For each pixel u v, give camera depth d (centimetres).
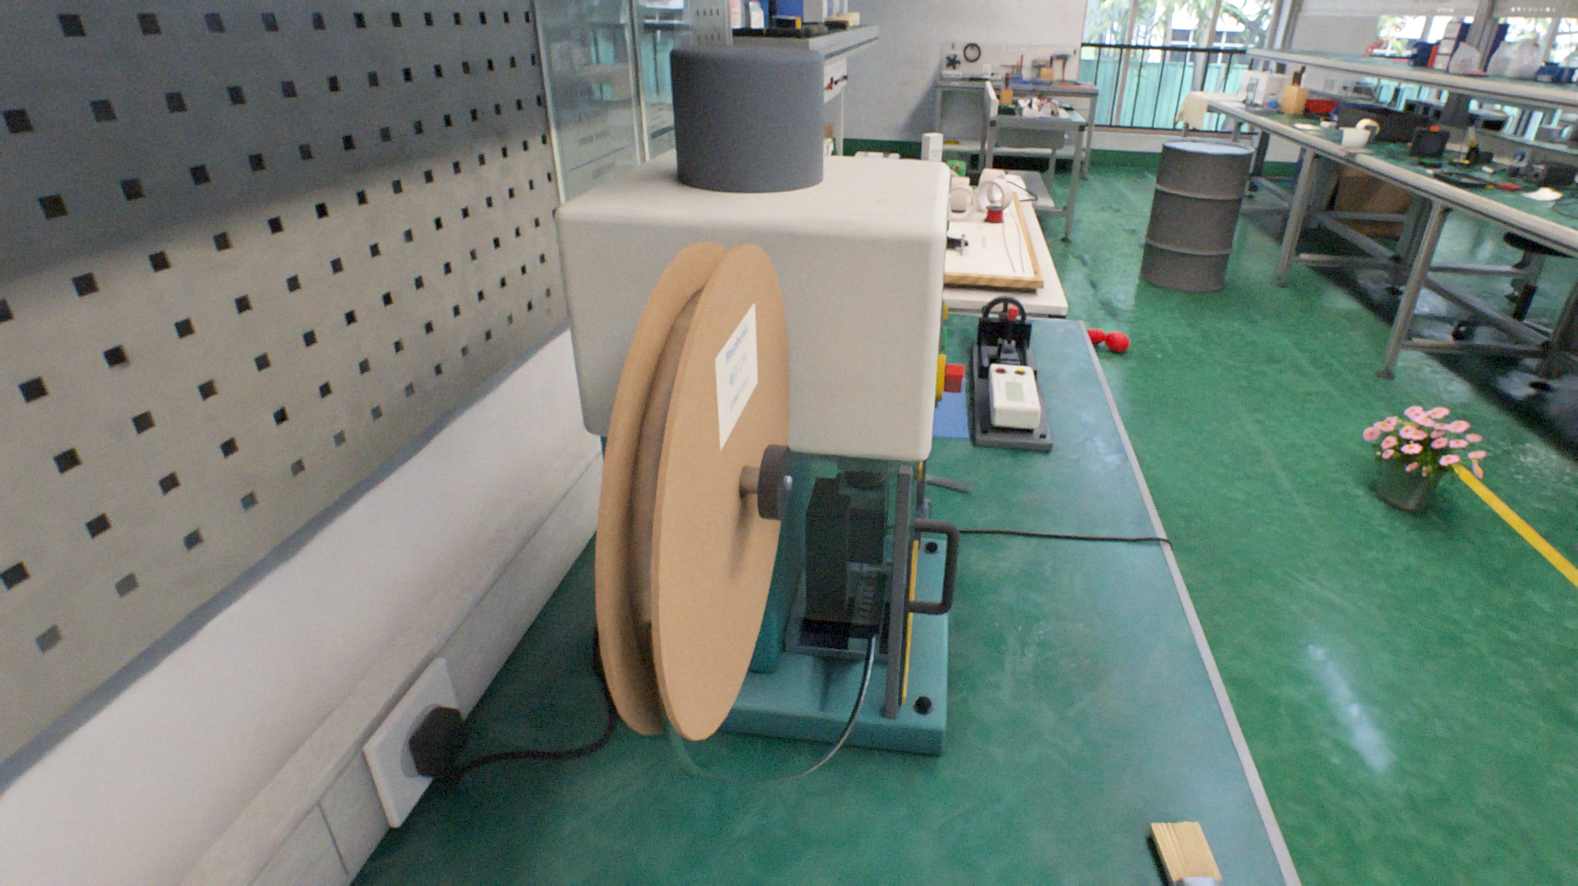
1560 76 326.1
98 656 39.2
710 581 34.7
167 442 41.9
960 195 215.9
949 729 67.0
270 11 46.4
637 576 30.3
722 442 35.0
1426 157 353.6
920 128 743.2
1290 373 325.0
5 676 35.2
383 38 55.6
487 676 68.4
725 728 65.5
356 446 55.7
